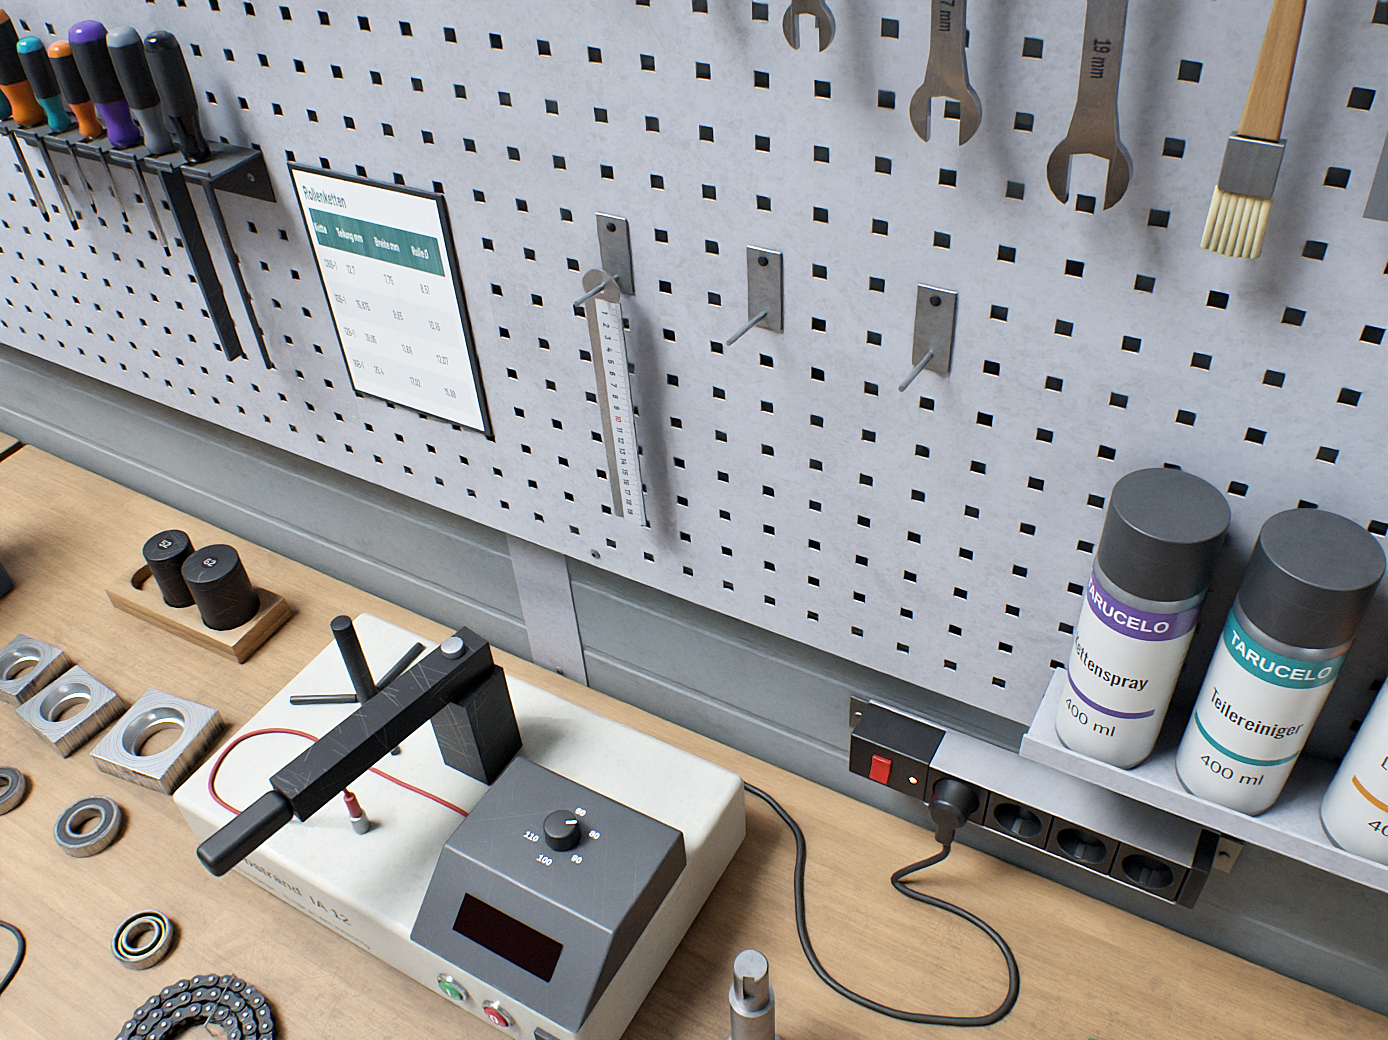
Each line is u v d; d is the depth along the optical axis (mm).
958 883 994
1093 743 715
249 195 934
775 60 627
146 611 1271
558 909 832
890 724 948
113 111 896
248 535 1399
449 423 988
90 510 1451
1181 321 600
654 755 993
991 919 966
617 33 667
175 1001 925
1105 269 604
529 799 905
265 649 1250
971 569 784
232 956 972
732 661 1045
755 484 841
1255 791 675
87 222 1092
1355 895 828
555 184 763
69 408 1448
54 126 950
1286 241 547
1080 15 532
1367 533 593
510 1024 862
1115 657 663
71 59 893
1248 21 497
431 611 1276
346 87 805
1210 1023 885
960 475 739
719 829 953
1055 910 969
